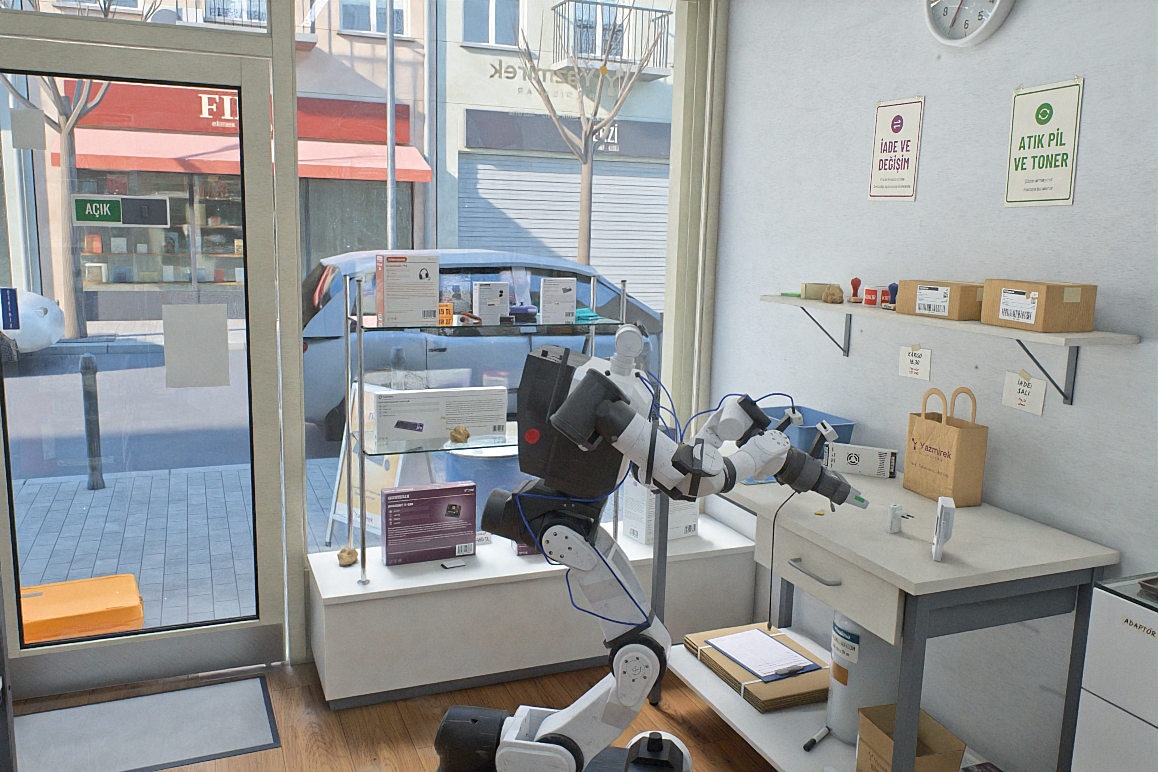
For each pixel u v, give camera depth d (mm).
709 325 3882
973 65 2558
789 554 2398
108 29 2899
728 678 2947
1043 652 2424
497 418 3359
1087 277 2260
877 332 2960
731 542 3645
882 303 2690
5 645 1690
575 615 3388
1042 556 2145
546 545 2264
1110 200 2196
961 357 2641
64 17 2858
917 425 2621
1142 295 2132
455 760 2418
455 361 6822
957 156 2624
